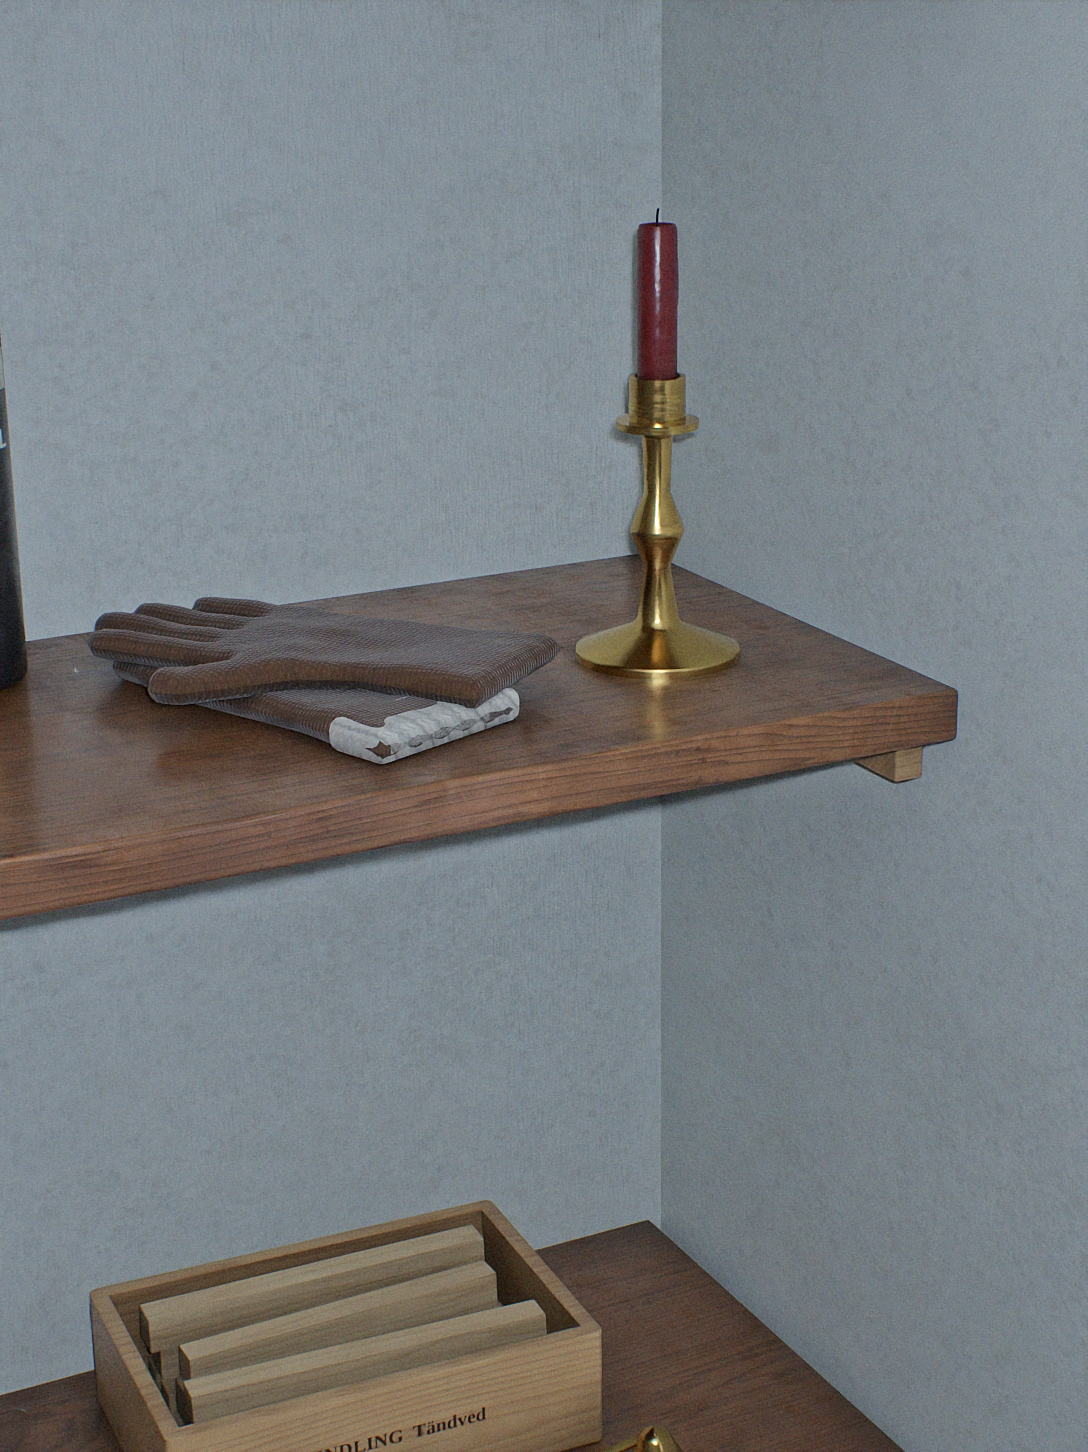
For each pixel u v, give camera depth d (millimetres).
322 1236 1614
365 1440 1408
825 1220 1532
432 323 1473
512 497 1529
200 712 1278
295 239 1421
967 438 1278
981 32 1217
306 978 1556
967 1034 1362
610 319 1526
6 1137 1494
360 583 1498
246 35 1376
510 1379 1436
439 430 1494
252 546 1461
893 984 1421
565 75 1468
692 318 1508
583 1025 1661
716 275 1475
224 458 1438
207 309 1409
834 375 1379
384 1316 1482
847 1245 1513
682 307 1516
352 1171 1611
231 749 1222
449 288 1472
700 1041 1643
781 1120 1562
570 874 1624
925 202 1279
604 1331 1589
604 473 1553
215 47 1370
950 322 1276
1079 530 1209
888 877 1409
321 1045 1574
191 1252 1573
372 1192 1622
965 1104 1374
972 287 1255
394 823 1167
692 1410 1505
